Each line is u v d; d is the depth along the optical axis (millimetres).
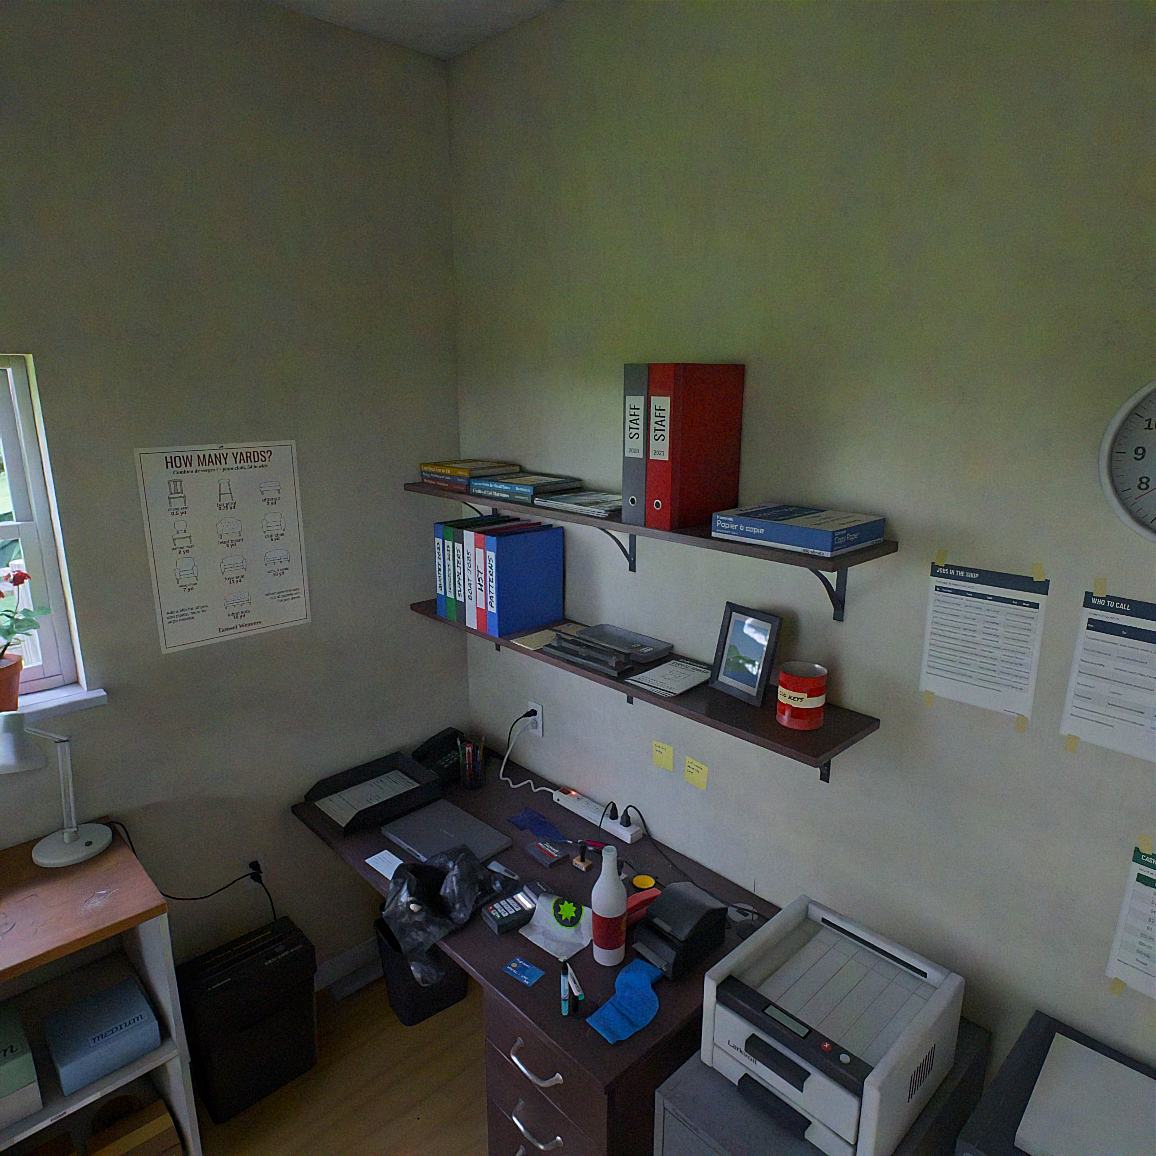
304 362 2279
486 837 2267
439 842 2243
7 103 1722
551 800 2514
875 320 1588
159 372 2023
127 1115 2126
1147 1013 1439
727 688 1855
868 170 1548
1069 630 1426
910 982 1549
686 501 1752
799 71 1615
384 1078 2355
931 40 1427
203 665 2233
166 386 2040
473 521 2440
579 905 1913
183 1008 2170
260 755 2401
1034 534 1441
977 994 1672
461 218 2491
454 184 2487
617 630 2253
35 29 1732
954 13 1393
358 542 2502
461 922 1941
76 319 1879
